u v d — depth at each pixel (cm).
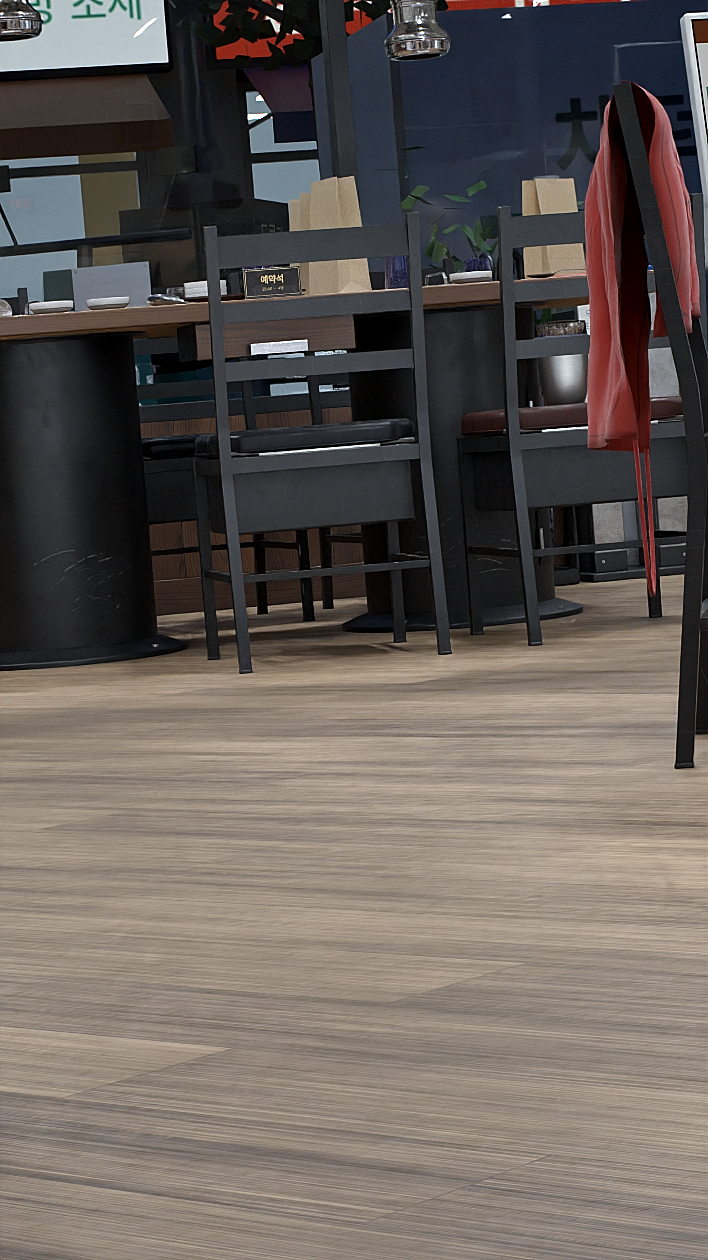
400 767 427.5
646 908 293.3
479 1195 191.2
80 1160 209.1
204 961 283.7
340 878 328.3
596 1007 247.4
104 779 442.6
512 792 389.8
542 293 622.2
